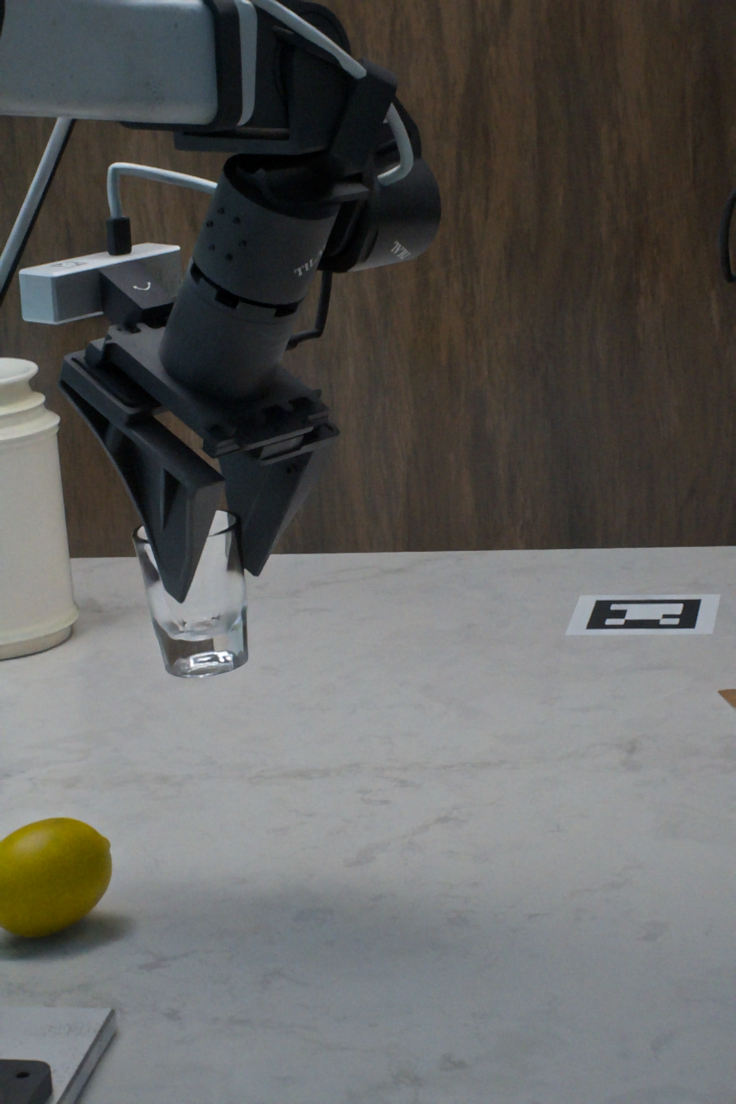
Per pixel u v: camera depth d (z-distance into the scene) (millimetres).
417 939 1309
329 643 1805
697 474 1977
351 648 1791
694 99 1910
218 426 1290
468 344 1979
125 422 1301
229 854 1435
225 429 1289
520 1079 1155
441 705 1661
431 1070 1168
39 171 1221
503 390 1983
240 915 1352
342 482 2019
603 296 1955
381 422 2003
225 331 1282
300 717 1655
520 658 1746
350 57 1242
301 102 1233
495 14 1917
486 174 1946
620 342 1961
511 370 1979
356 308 1985
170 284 1381
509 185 1945
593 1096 1135
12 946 1330
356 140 1252
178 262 1384
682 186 1927
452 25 1923
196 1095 1158
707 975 1248
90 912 1367
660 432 1973
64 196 1997
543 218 1947
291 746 1602
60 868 1317
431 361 1986
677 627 1792
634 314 1955
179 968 1292
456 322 1976
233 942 1319
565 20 1910
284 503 1355
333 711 1662
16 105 1133
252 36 1214
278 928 1332
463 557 2001
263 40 1219
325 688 1709
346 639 1812
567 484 1994
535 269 1958
